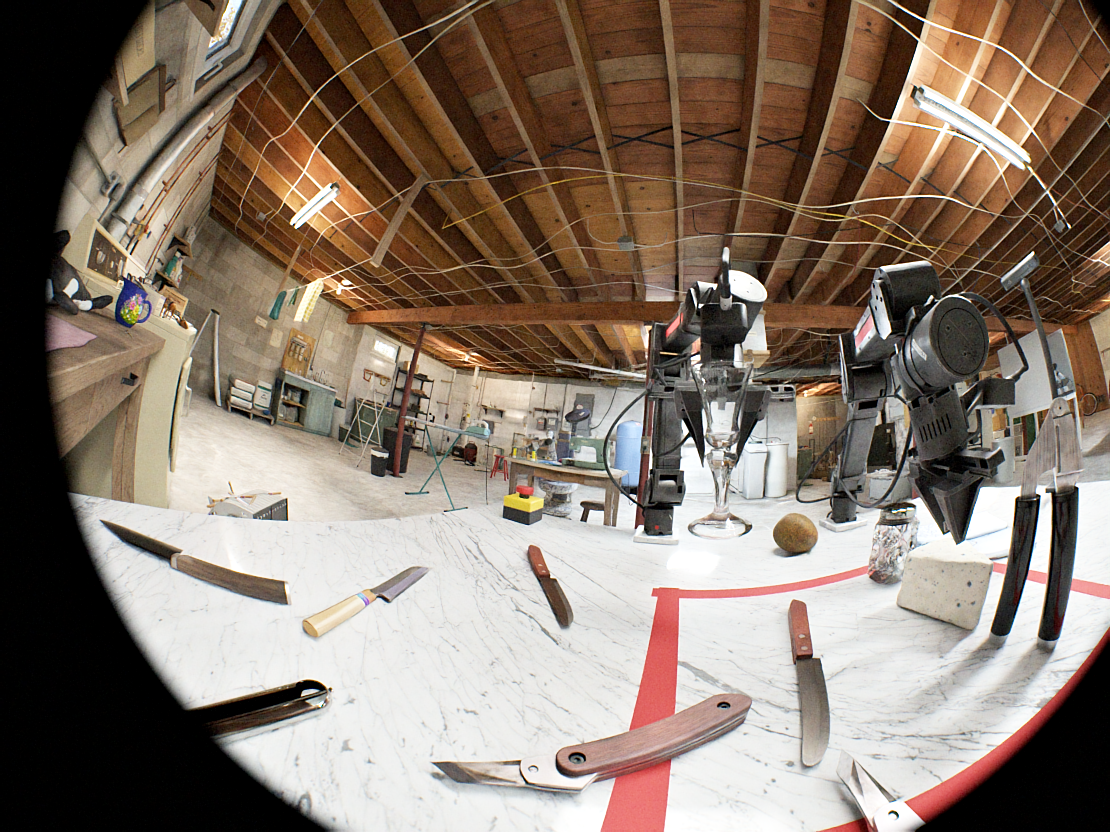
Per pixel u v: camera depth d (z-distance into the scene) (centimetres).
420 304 366.7
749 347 228.6
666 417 58.4
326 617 5.9
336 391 341.3
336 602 8.6
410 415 577.6
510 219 198.8
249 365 189.2
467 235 251.3
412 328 474.8
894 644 6.4
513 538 41.7
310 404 283.2
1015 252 96.5
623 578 31.7
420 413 569.2
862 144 111.4
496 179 171.1
